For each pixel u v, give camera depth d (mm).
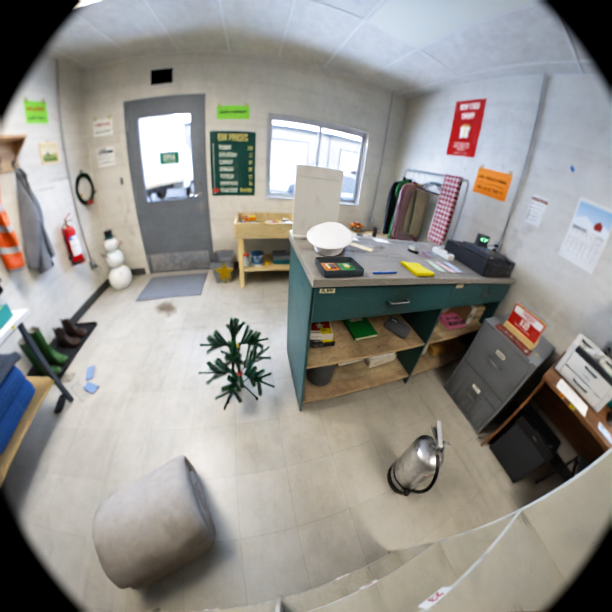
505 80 1045
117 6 532
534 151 1026
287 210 2780
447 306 1217
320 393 1375
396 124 2490
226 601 500
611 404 527
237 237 2193
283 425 1254
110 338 1526
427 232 2408
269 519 821
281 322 2099
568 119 689
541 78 755
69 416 879
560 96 678
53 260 1217
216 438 1109
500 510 798
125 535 434
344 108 2240
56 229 1222
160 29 953
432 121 2000
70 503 534
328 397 1366
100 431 906
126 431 974
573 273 904
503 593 144
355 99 2202
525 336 1022
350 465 1091
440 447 744
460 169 1790
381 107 2320
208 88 1712
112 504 508
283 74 1858
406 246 1443
